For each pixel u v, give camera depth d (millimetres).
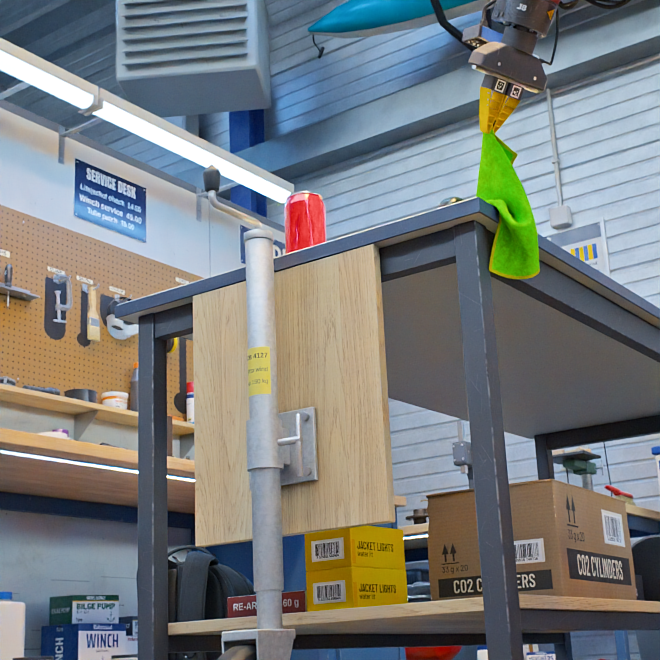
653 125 5697
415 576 5320
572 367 2764
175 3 6424
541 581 1927
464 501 2037
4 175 4449
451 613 1745
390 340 2462
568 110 5992
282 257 2001
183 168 7613
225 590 2401
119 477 3895
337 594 1927
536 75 1934
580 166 5900
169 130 4653
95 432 4571
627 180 5714
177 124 7400
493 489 1695
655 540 2660
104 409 4429
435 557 2040
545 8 1872
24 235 4441
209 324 2073
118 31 6410
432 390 2928
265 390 1877
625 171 5730
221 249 5471
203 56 6287
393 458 6187
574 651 5382
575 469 4983
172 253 5172
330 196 6820
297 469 1821
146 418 2146
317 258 1955
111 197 4909
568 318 2365
